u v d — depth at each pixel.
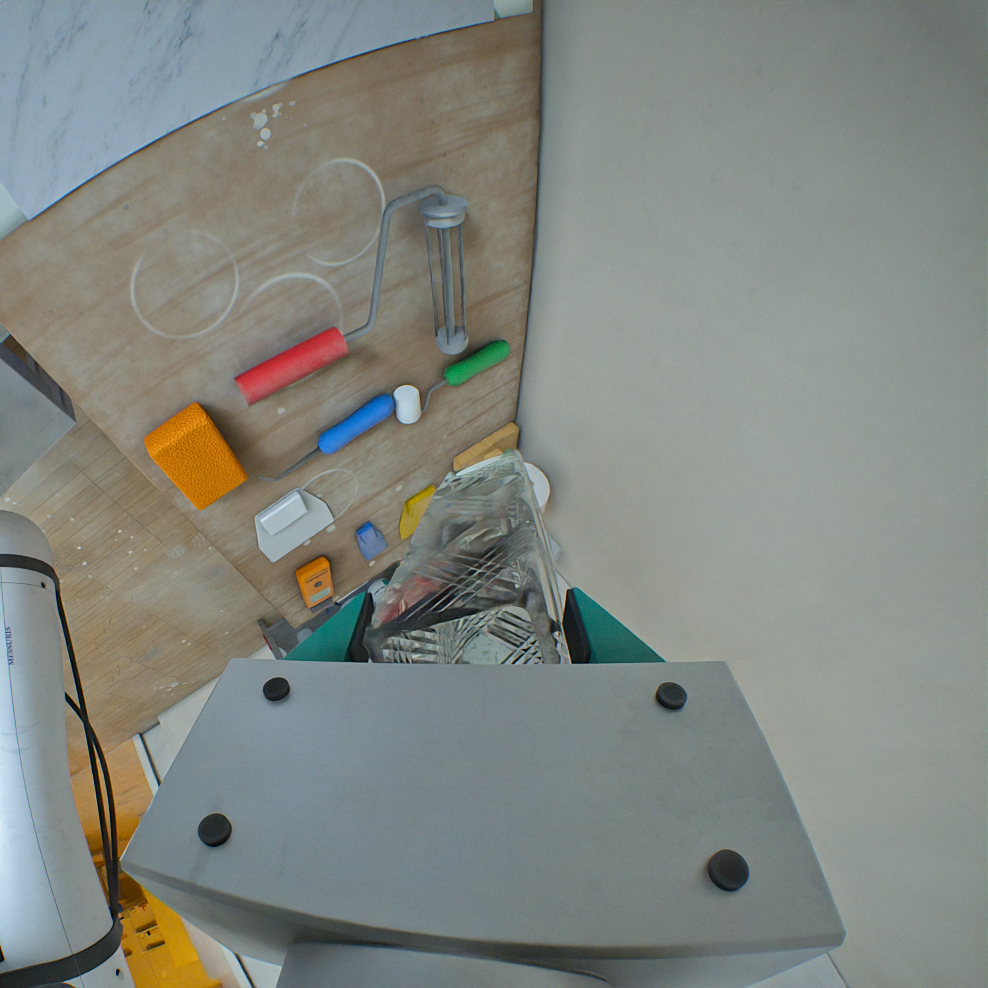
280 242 0.329
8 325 0.273
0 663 0.317
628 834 0.054
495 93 0.270
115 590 1.745
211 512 0.560
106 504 1.400
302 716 0.091
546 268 0.458
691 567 0.529
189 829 0.073
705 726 0.064
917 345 0.156
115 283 0.293
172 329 0.350
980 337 0.118
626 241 0.336
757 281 0.245
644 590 0.666
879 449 0.218
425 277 0.422
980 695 0.187
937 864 0.248
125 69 0.176
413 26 0.207
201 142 0.236
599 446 0.585
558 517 0.811
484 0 0.197
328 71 0.223
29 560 0.363
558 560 0.906
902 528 0.223
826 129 0.131
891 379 0.185
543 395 0.635
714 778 0.056
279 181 0.284
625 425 0.510
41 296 0.271
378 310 0.434
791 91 0.133
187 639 2.322
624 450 0.540
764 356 0.279
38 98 0.167
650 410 0.454
